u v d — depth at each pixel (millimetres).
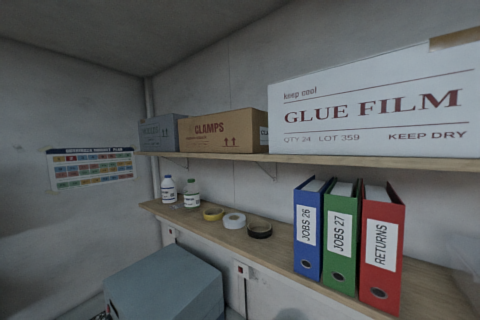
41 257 753
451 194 363
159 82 1015
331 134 306
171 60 860
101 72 908
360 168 456
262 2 519
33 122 724
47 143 758
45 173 756
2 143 663
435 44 220
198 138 529
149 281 674
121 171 994
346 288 310
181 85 890
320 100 312
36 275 742
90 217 887
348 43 444
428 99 229
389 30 395
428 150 234
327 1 462
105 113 927
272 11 555
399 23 384
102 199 926
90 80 872
